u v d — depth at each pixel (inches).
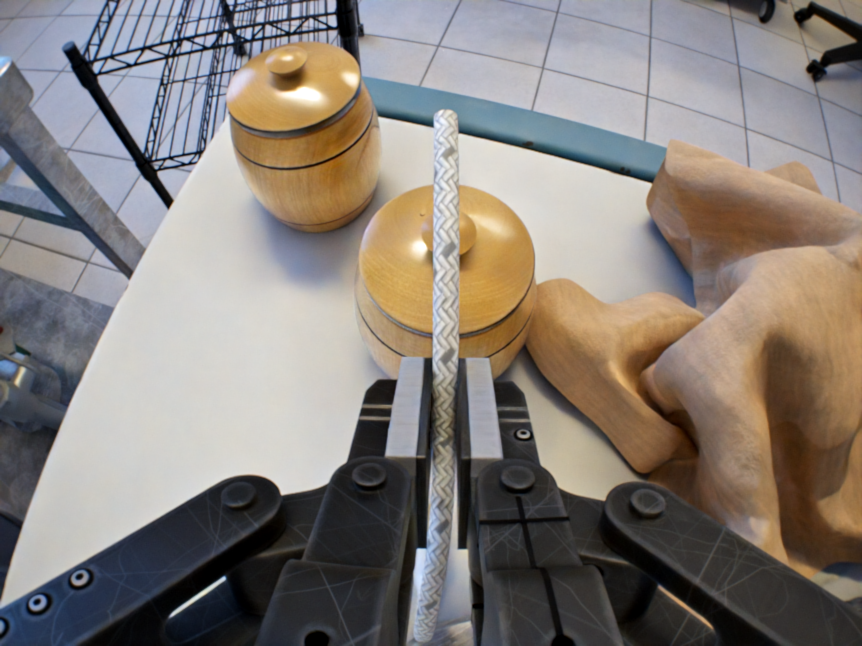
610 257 9.58
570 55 53.80
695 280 9.07
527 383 8.59
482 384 4.03
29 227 44.05
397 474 3.00
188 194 10.04
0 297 33.36
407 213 6.37
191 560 2.31
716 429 5.59
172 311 8.99
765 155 49.06
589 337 7.39
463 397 3.85
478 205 6.46
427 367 4.27
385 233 6.29
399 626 2.83
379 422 3.82
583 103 50.68
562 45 54.50
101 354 8.62
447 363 4.17
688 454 7.36
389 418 3.88
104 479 7.74
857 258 5.43
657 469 7.90
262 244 9.57
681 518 2.61
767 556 2.30
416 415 3.63
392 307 5.99
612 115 50.14
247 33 54.99
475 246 6.11
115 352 8.65
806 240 6.56
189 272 9.31
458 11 56.67
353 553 2.44
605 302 9.21
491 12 56.74
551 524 2.63
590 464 8.06
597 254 9.60
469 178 10.24
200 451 8.01
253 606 2.78
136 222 44.14
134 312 8.97
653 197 9.25
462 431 3.47
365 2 57.28
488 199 6.58
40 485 7.65
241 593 2.75
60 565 7.10
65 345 31.97
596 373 7.39
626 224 9.89
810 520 6.66
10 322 32.56
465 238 5.80
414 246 6.11
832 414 5.57
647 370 7.36
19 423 25.38
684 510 2.67
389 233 6.27
